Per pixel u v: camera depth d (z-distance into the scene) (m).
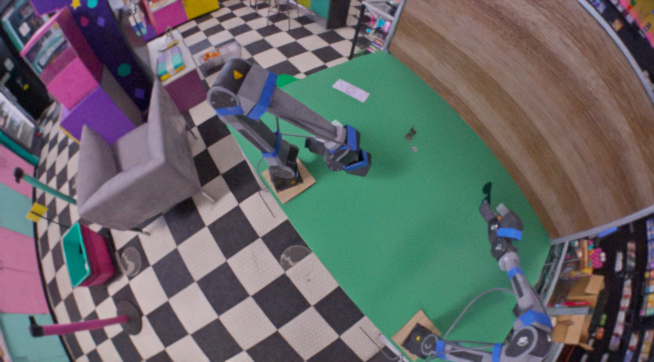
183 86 1.502
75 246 0.880
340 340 1.206
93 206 0.656
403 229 0.687
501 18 0.504
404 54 0.999
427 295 0.606
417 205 0.727
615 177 0.354
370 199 0.714
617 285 0.699
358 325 1.261
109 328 0.868
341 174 0.735
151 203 0.951
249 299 1.242
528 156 0.723
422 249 0.667
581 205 0.542
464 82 0.823
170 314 1.082
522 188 0.820
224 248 1.349
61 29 0.361
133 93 1.443
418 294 0.605
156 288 1.134
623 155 0.300
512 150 0.786
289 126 0.785
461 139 0.885
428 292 0.611
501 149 0.838
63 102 0.666
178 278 1.203
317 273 1.376
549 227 0.740
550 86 0.494
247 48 2.173
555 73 0.450
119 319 0.847
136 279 1.117
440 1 0.653
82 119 0.868
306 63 2.151
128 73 1.257
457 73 0.825
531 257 0.700
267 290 1.285
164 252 1.252
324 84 0.894
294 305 1.270
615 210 0.374
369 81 0.940
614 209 0.379
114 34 0.892
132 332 0.917
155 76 1.363
